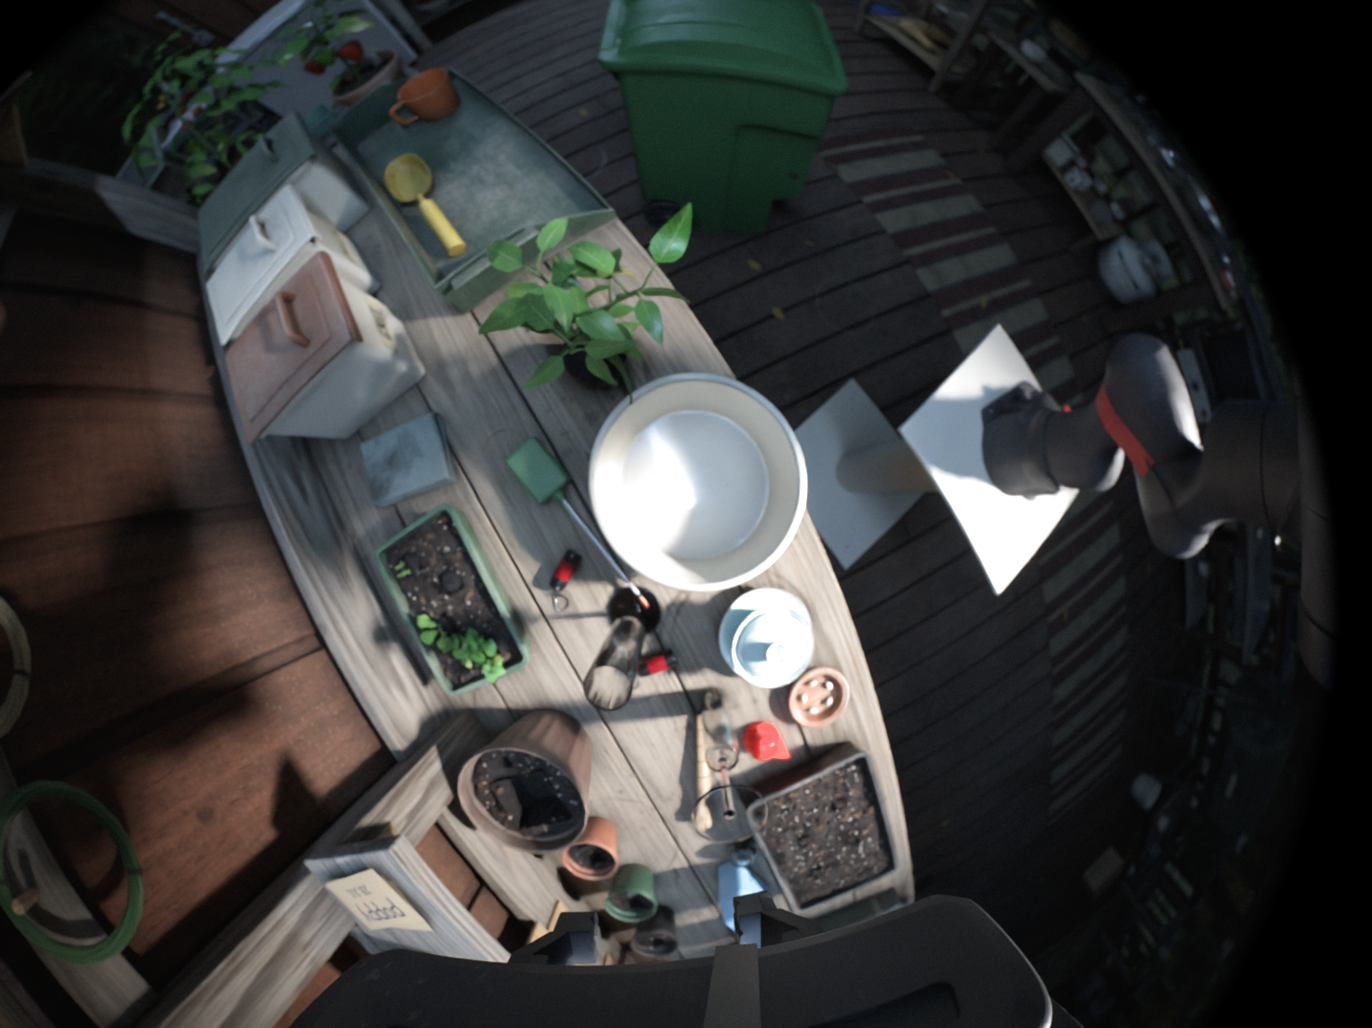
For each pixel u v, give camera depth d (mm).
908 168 775
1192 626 601
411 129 449
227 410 525
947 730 1270
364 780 517
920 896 1437
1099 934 1043
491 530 594
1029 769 1184
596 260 298
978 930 60
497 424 558
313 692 510
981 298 867
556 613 599
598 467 470
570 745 549
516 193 462
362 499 630
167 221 342
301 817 405
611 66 425
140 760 263
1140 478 177
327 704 523
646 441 517
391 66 375
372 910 280
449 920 271
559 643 618
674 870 659
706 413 492
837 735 546
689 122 585
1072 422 269
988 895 1338
